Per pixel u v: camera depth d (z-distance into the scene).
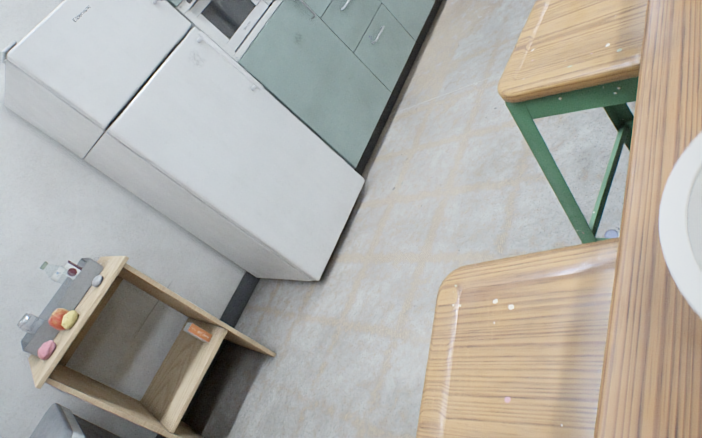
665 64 0.251
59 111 1.651
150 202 2.148
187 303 1.764
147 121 1.653
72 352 1.889
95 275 1.781
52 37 1.509
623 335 0.183
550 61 0.749
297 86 2.131
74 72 1.533
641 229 0.204
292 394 1.713
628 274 0.196
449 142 1.978
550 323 0.476
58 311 1.610
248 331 2.251
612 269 0.463
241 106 1.894
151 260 2.193
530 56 0.799
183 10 1.857
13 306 1.843
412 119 2.354
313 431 1.516
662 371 0.166
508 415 0.450
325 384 1.615
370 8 2.515
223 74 1.867
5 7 1.994
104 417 1.969
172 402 1.784
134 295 2.123
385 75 2.499
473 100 2.041
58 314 1.602
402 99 2.587
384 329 1.570
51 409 1.732
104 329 2.025
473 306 0.563
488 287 0.564
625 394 0.170
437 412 0.506
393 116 2.538
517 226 1.418
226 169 1.809
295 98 2.113
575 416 0.406
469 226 1.574
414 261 1.672
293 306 2.090
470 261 1.473
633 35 0.645
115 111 1.592
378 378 1.453
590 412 0.399
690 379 0.159
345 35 2.368
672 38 0.258
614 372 0.177
